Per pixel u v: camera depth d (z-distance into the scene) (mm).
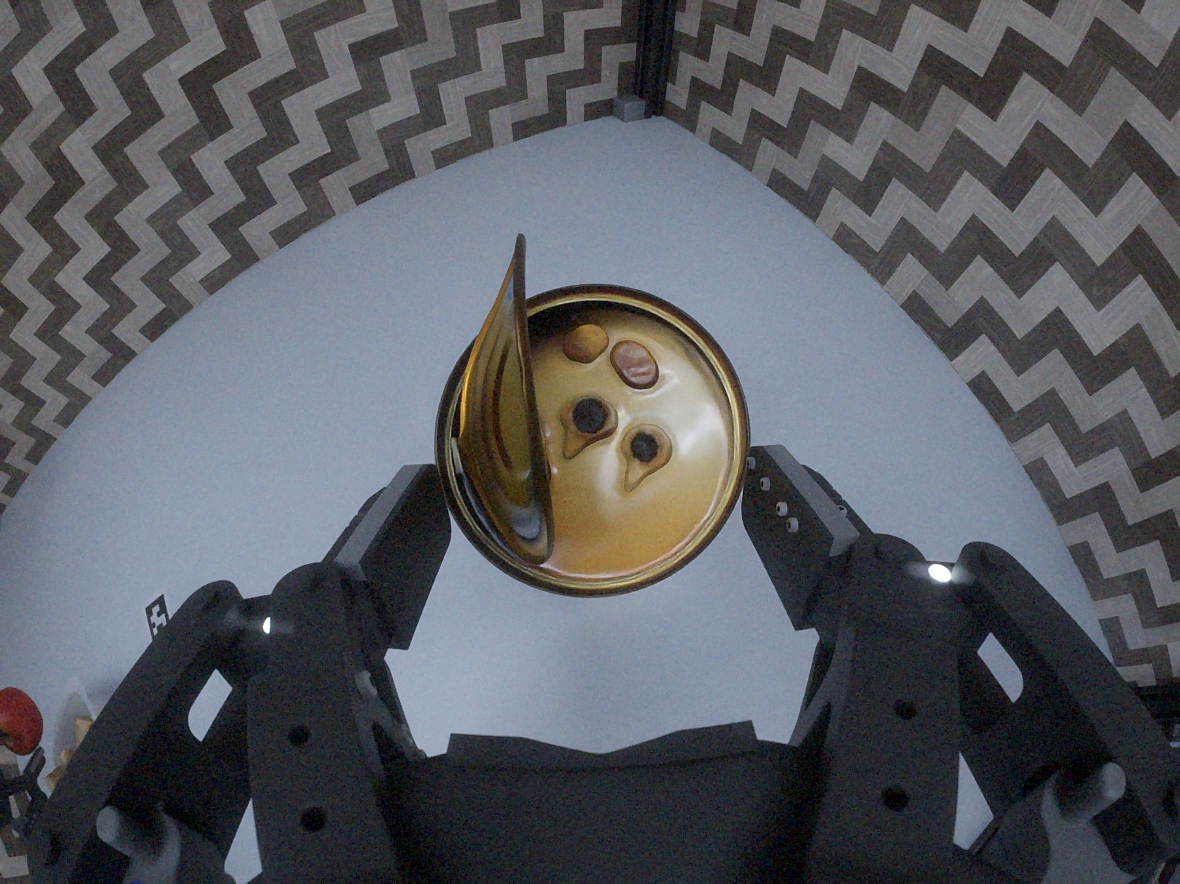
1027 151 192
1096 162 136
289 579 53
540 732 270
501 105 477
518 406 81
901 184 337
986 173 244
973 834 204
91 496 322
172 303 398
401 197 491
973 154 244
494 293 418
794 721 270
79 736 166
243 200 373
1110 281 178
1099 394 230
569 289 103
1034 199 213
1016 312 291
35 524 297
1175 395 144
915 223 350
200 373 387
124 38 114
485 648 293
